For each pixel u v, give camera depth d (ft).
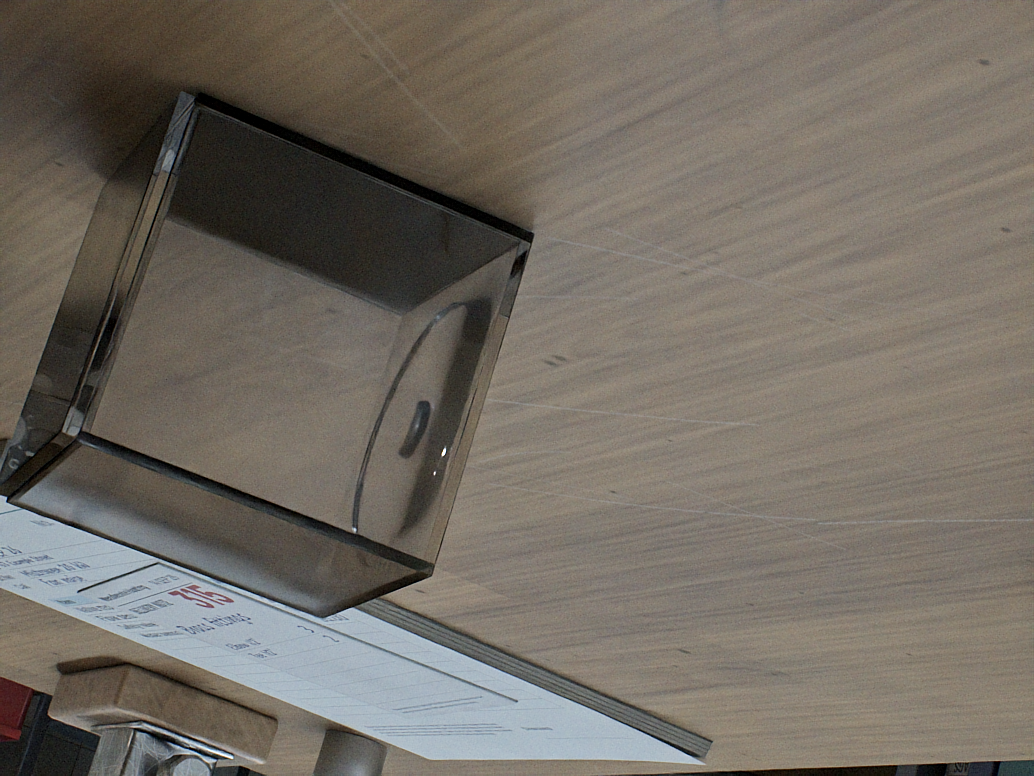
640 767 3.535
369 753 3.927
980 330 1.745
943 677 2.628
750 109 1.528
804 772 11.530
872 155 1.540
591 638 2.905
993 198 1.548
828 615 2.531
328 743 3.940
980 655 2.510
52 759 20.378
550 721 3.289
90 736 20.302
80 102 1.821
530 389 2.136
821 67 1.453
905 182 1.562
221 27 1.633
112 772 3.949
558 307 1.935
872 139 1.520
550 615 2.858
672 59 1.496
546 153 1.674
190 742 3.933
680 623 2.726
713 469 2.198
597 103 1.581
